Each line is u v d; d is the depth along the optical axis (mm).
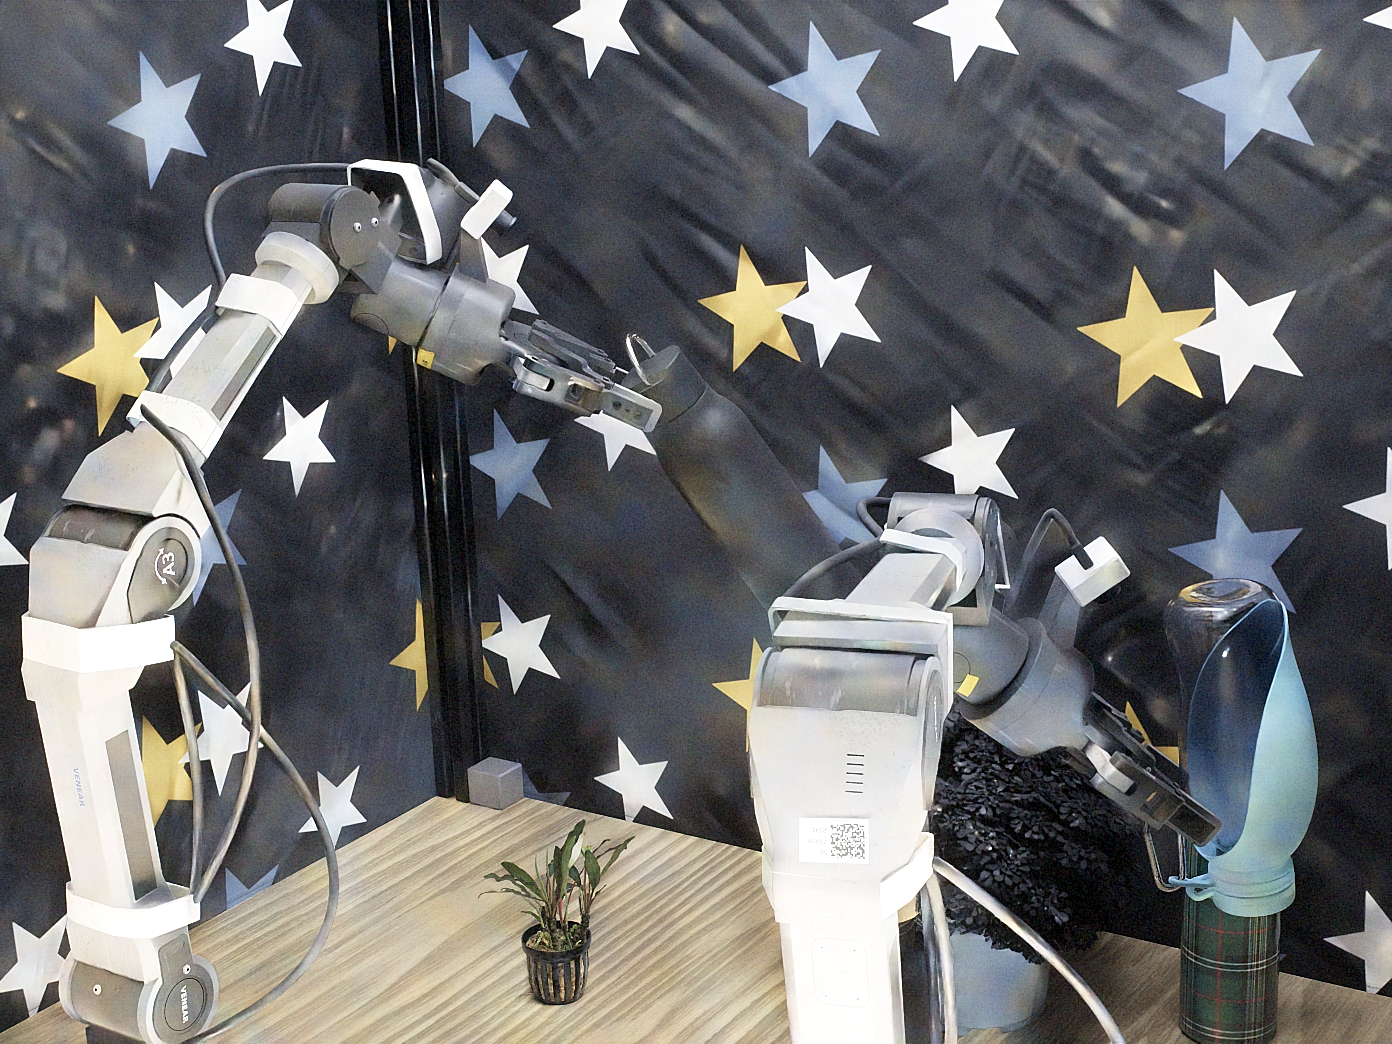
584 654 1991
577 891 1870
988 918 1505
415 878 1909
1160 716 1683
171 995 1354
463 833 1999
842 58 1694
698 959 1739
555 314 1912
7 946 1662
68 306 1640
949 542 1200
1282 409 1568
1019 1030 1609
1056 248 1634
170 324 1729
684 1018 1647
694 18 1759
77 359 1654
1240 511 1605
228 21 1744
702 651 1915
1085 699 1306
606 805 2022
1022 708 1296
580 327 1900
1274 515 1591
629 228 1846
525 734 2056
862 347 1748
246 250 1791
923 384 1726
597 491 1935
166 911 1344
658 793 1983
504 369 1487
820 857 983
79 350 1654
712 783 1945
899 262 1711
